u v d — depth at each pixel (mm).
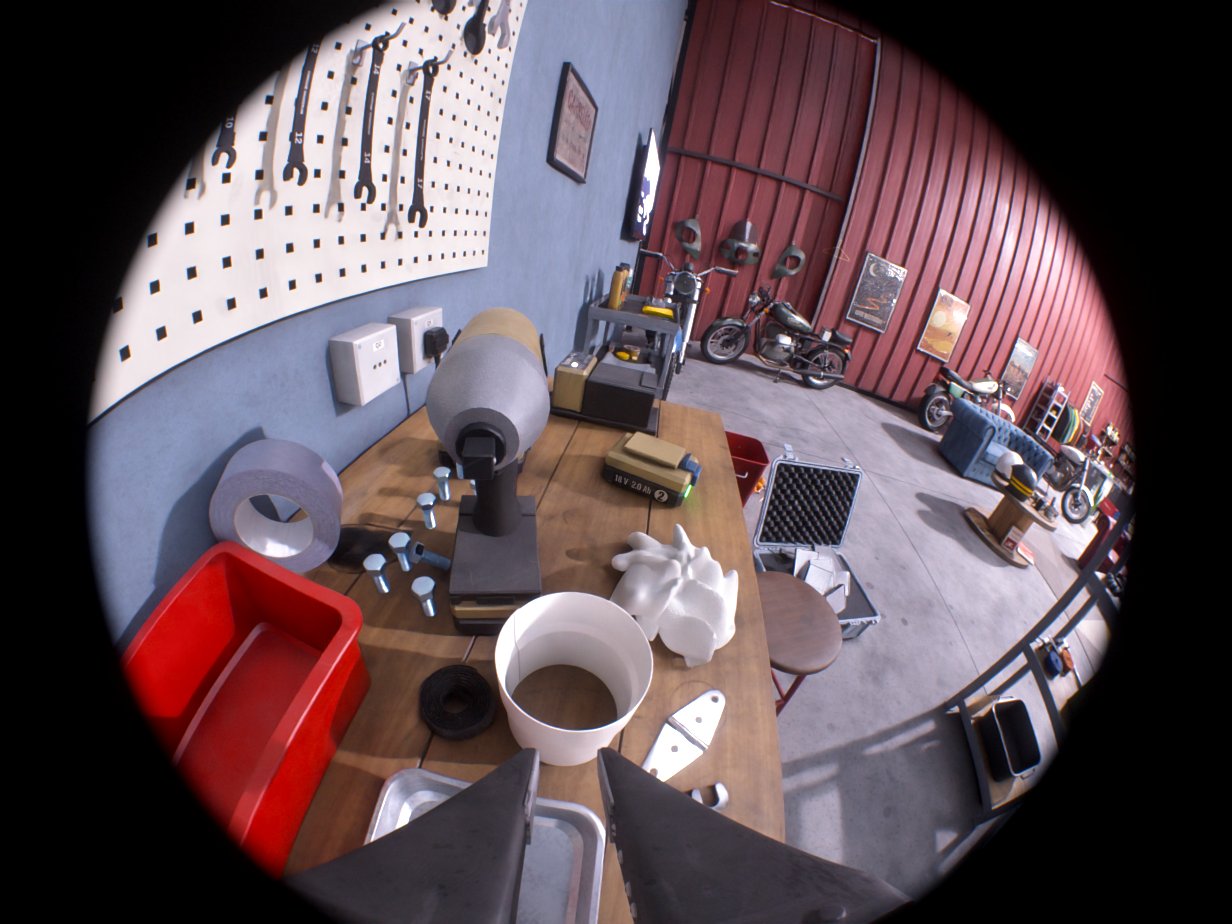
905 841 666
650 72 1659
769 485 1496
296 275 275
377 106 260
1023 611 1607
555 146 781
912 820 726
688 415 756
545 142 757
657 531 454
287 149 191
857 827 748
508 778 88
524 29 424
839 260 4095
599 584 374
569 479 511
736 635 345
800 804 837
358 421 464
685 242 4478
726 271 2770
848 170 3528
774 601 898
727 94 3286
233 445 266
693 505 509
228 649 204
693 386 3610
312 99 179
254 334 260
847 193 3713
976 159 2636
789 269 4423
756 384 4113
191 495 221
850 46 2362
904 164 3131
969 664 1282
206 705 166
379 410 507
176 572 204
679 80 3103
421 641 285
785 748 999
